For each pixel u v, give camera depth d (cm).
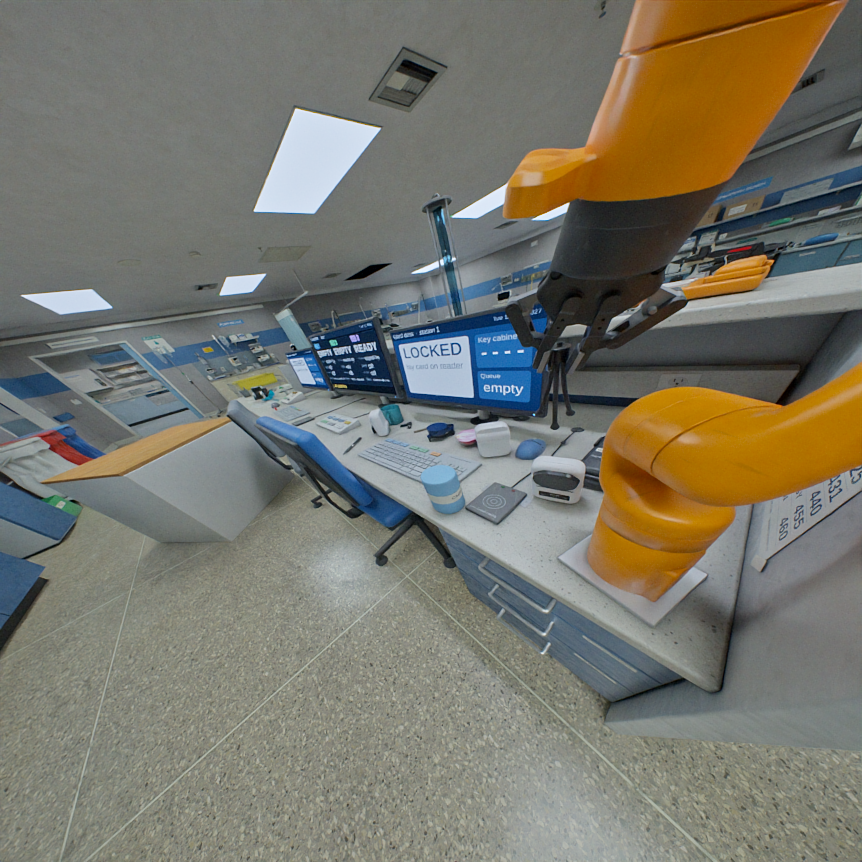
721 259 301.2
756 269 39.6
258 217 235.5
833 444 13.0
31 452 234.1
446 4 106.5
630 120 11.1
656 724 36.3
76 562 170.4
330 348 116.2
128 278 300.6
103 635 114.5
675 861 45.9
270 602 111.5
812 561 21.0
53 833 64.8
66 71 99.0
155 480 124.7
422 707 71.1
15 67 94.3
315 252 362.0
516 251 591.2
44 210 166.2
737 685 22.1
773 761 52.6
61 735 83.5
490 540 44.1
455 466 64.9
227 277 376.7
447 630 87.0
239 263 335.8
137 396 673.4
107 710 87.2
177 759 72.3
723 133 10.6
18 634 125.5
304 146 163.5
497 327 55.2
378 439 94.4
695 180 11.9
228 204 205.7
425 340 72.4
